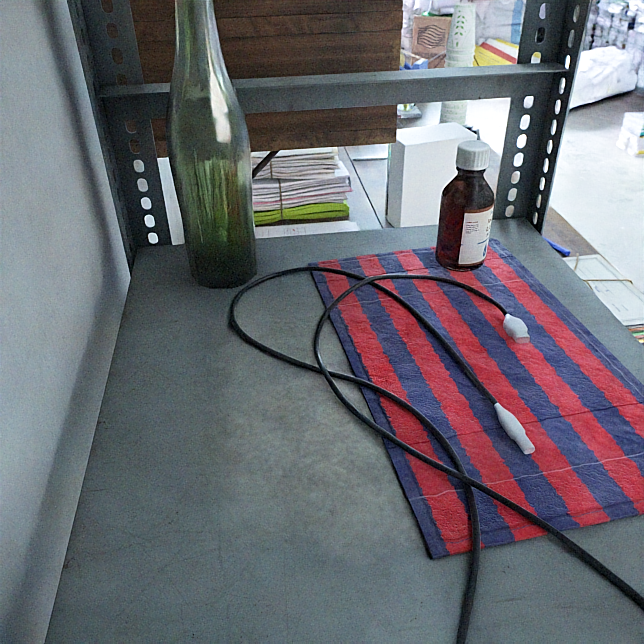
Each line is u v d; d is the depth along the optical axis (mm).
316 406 430
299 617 307
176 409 431
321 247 619
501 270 570
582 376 447
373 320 509
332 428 412
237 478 380
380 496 366
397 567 328
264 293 551
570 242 1262
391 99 578
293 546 340
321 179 1338
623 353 472
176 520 355
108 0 647
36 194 422
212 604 314
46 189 443
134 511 361
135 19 660
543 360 462
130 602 316
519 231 639
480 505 356
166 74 695
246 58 696
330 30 691
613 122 4210
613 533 343
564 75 568
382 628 302
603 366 456
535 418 413
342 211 1382
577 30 540
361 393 441
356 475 380
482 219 537
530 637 297
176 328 510
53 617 310
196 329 509
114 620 308
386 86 571
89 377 508
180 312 529
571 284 553
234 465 388
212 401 437
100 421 423
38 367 396
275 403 433
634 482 368
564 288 548
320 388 445
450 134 1242
